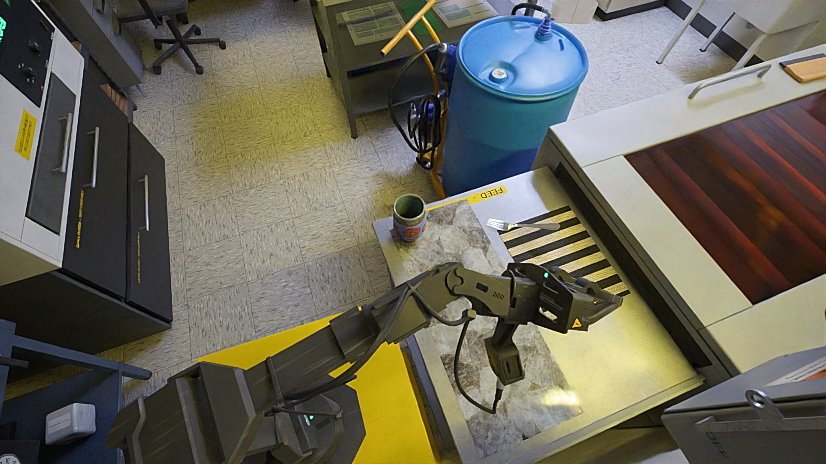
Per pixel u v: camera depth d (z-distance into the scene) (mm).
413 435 723
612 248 956
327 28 2158
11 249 1034
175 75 2762
